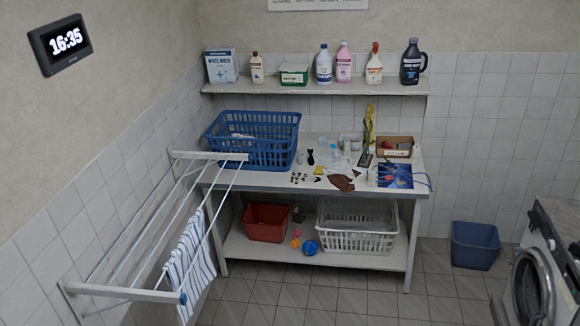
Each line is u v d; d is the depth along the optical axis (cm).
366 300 276.2
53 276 141.6
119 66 175.8
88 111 157.2
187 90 242.5
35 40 127.6
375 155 263.1
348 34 246.6
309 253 277.3
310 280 293.5
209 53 248.4
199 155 218.6
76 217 151.9
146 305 204.9
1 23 118.4
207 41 263.4
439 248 312.5
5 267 122.2
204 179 251.1
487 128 264.9
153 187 207.5
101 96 164.6
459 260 290.6
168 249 226.2
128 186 185.0
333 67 258.8
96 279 165.0
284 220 286.6
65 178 146.4
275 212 305.3
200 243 177.4
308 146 277.6
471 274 289.7
